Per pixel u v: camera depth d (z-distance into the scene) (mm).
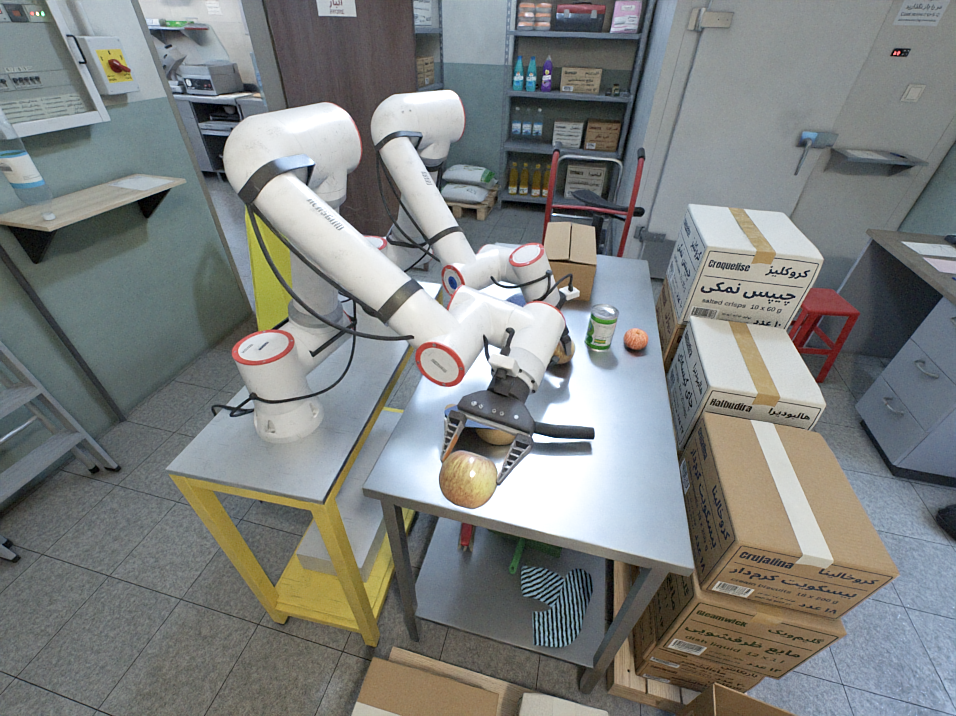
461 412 619
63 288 1729
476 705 927
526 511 767
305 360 889
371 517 1396
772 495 817
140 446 1917
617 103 4042
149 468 1824
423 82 3925
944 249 2001
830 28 2226
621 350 1157
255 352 829
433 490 798
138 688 1226
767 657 928
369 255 592
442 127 993
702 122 2604
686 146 2700
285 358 831
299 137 614
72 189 1702
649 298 1384
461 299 684
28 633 1330
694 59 2458
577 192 2616
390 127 911
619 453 876
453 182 4313
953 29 2164
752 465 872
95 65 1642
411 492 794
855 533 758
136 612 1383
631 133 3818
